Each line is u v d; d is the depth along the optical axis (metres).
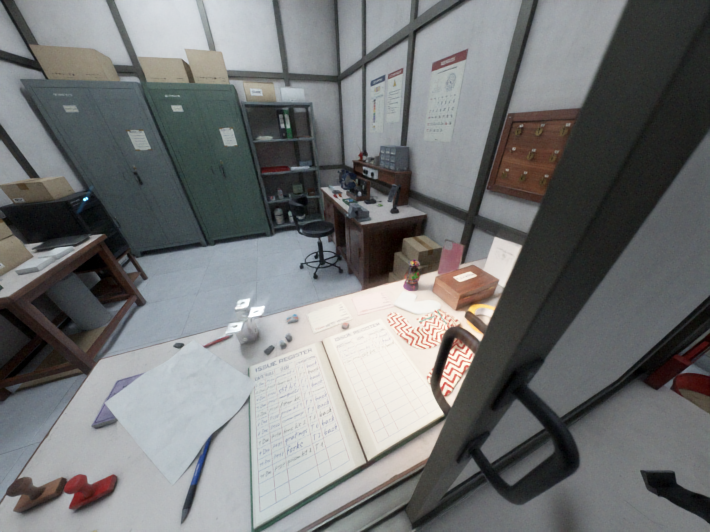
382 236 1.951
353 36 2.558
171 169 2.658
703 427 0.450
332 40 2.994
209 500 0.376
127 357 0.625
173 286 2.413
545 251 0.084
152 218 2.830
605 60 0.059
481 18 1.184
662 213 0.100
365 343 0.632
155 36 2.424
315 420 0.469
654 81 0.053
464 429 0.157
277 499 0.367
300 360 0.593
